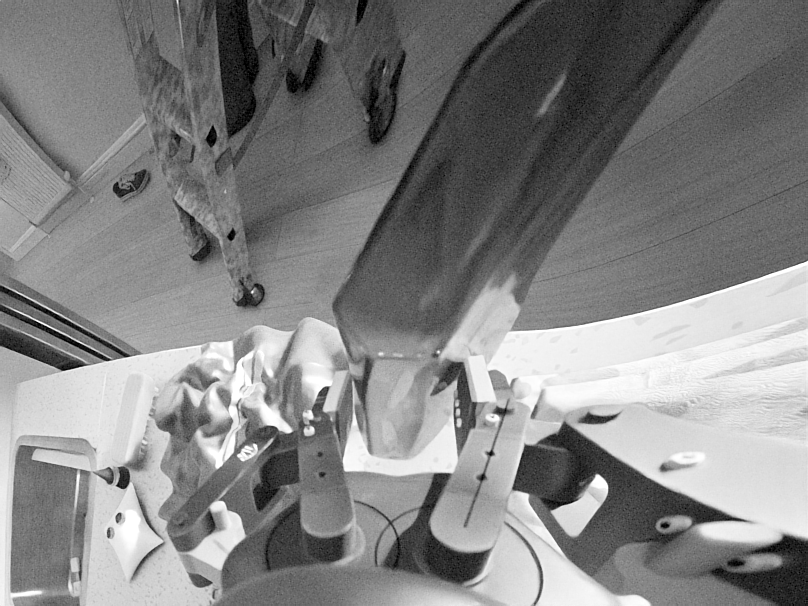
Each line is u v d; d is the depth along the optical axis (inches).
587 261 23.39
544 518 2.83
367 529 2.72
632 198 22.27
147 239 57.89
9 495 25.57
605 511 2.15
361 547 2.59
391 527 2.62
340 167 34.45
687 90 21.46
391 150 30.91
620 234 22.53
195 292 51.79
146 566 14.97
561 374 5.54
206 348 10.08
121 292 64.25
